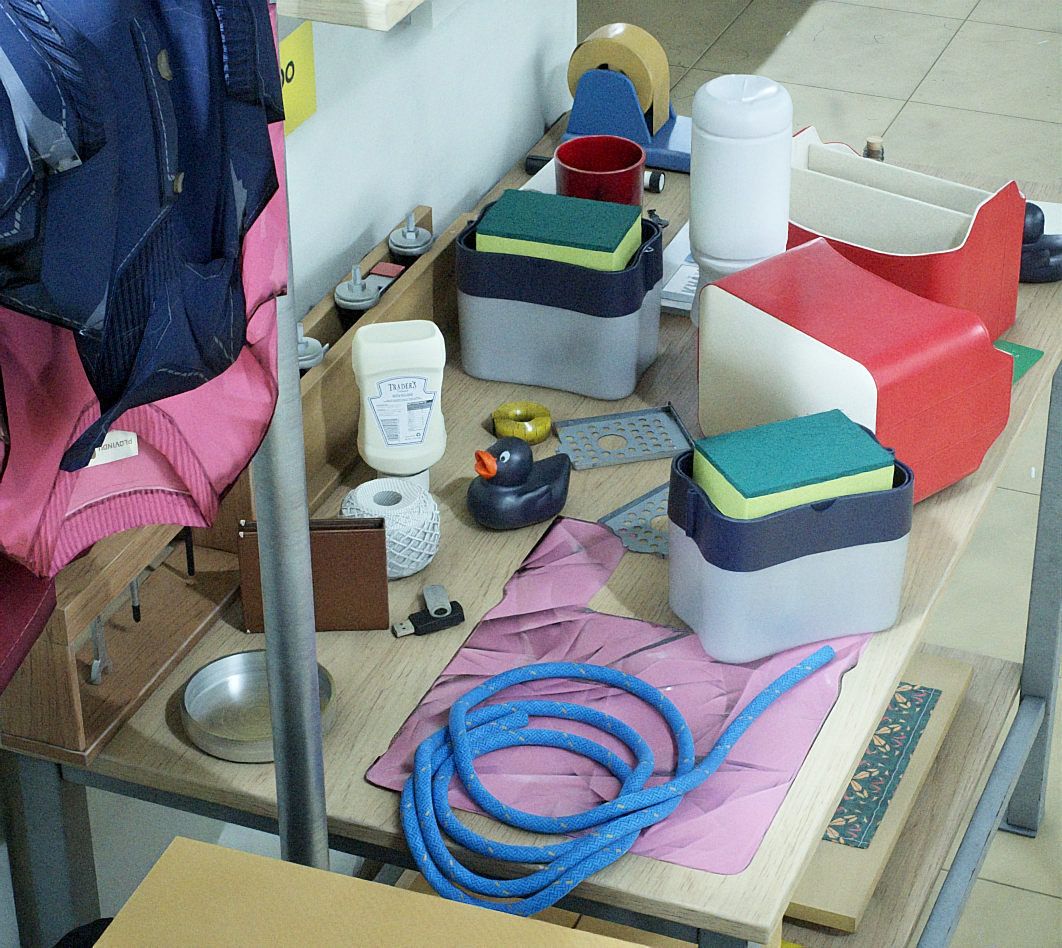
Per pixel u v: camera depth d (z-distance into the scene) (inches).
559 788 73.54
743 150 87.95
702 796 73.19
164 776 74.35
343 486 86.98
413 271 91.72
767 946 90.87
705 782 73.73
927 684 112.81
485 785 73.62
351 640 79.61
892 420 82.17
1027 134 182.05
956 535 84.30
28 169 41.70
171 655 78.19
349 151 93.23
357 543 78.44
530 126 109.05
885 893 103.51
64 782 77.58
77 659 78.05
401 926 58.42
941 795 108.62
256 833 96.88
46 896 79.86
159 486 55.06
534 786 73.62
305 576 66.92
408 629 79.66
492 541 84.15
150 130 45.77
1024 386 92.27
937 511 85.50
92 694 76.58
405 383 83.91
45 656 72.94
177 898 59.25
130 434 53.39
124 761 74.73
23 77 41.84
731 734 74.86
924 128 182.98
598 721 75.60
